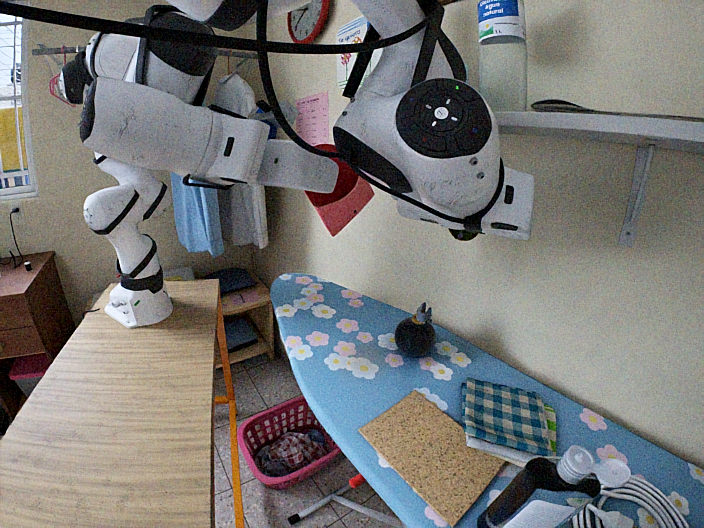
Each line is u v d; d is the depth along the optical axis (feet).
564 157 1.110
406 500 0.729
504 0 0.941
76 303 4.181
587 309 1.031
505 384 1.192
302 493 2.545
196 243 3.797
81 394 1.422
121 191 2.005
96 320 2.234
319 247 3.416
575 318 1.087
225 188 1.054
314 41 2.927
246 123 0.881
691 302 0.570
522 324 1.374
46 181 3.614
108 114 0.718
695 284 0.561
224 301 4.495
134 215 2.068
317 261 3.495
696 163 0.550
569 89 1.020
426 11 0.669
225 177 0.914
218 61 4.565
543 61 1.104
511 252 1.439
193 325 2.307
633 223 0.822
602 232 0.967
